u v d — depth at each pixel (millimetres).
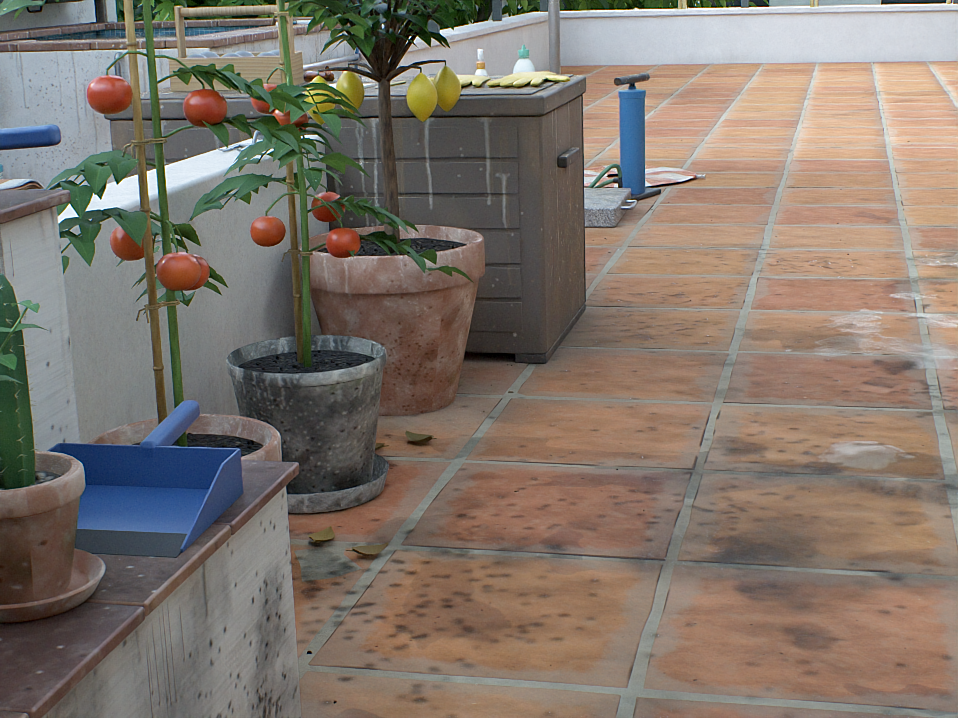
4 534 1293
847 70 11372
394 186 3012
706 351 3436
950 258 4375
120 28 7326
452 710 1820
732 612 2067
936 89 9638
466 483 2611
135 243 2018
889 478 2574
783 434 2822
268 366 2555
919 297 3903
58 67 5455
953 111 8311
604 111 8847
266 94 1980
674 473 2628
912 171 6109
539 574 2214
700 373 3254
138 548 1460
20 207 1589
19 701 1165
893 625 2011
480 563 2262
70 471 1329
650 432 2859
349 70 2905
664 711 1802
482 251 3009
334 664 1948
